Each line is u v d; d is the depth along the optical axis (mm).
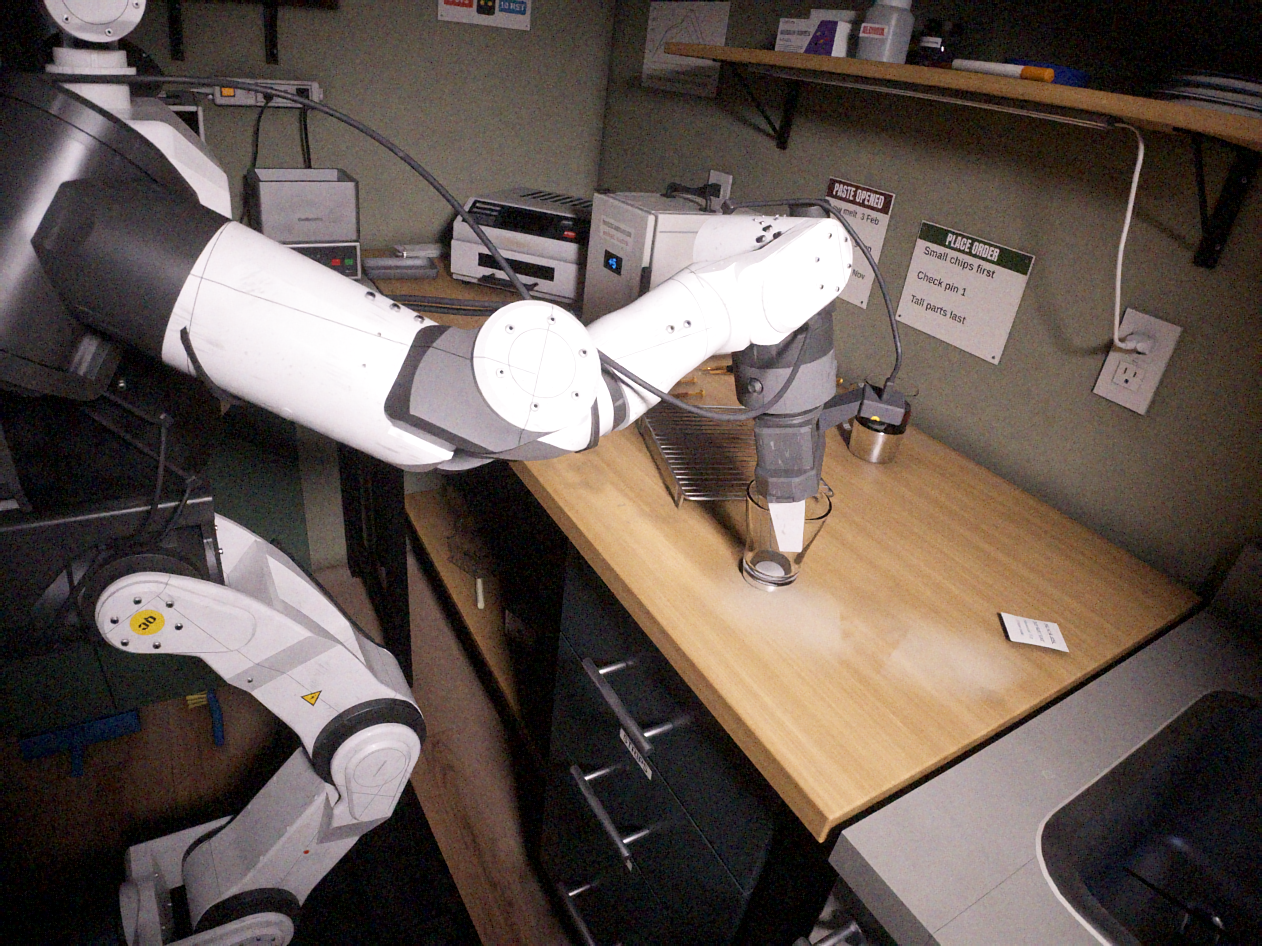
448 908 1096
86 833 1280
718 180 1499
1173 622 791
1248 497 780
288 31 1419
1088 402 931
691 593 723
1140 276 848
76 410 510
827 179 1255
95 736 1449
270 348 378
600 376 444
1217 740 672
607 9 1719
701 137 1530
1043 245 948
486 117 1707
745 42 1367
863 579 778
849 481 970
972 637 712
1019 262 979
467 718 1672
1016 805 537
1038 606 770
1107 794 550
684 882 776
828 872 603
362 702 873
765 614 708
